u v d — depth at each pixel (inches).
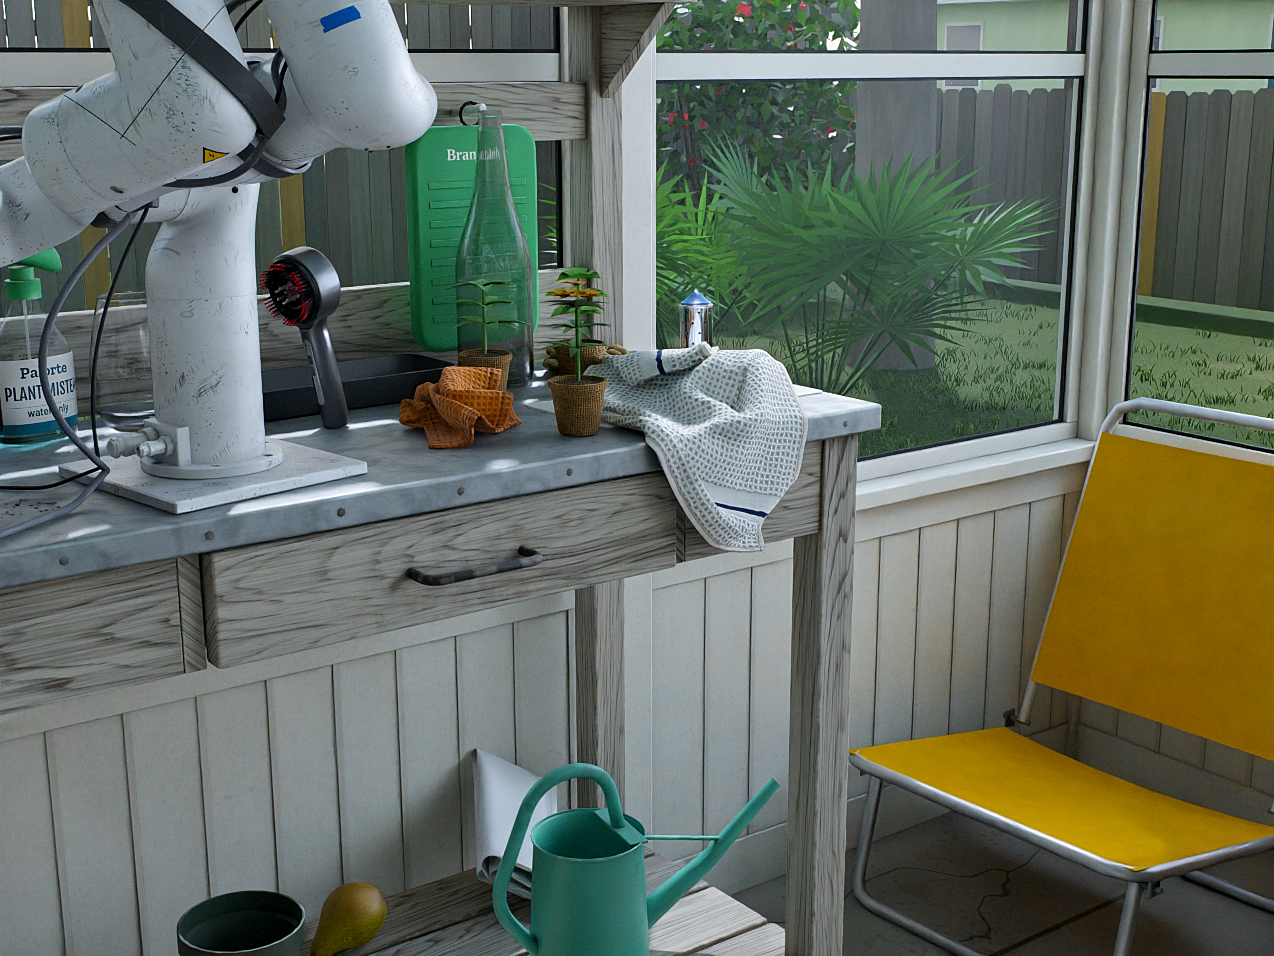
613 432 65.84
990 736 107.03
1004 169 419.36
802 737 74.85
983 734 107.16
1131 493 106.59
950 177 434.37
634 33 78.02
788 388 68.91
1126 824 93.47
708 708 98.01
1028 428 112.32
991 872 104.81
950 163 433.66
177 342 56.18
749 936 80.23
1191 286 380.46
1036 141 410.05
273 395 67.43
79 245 351.94
